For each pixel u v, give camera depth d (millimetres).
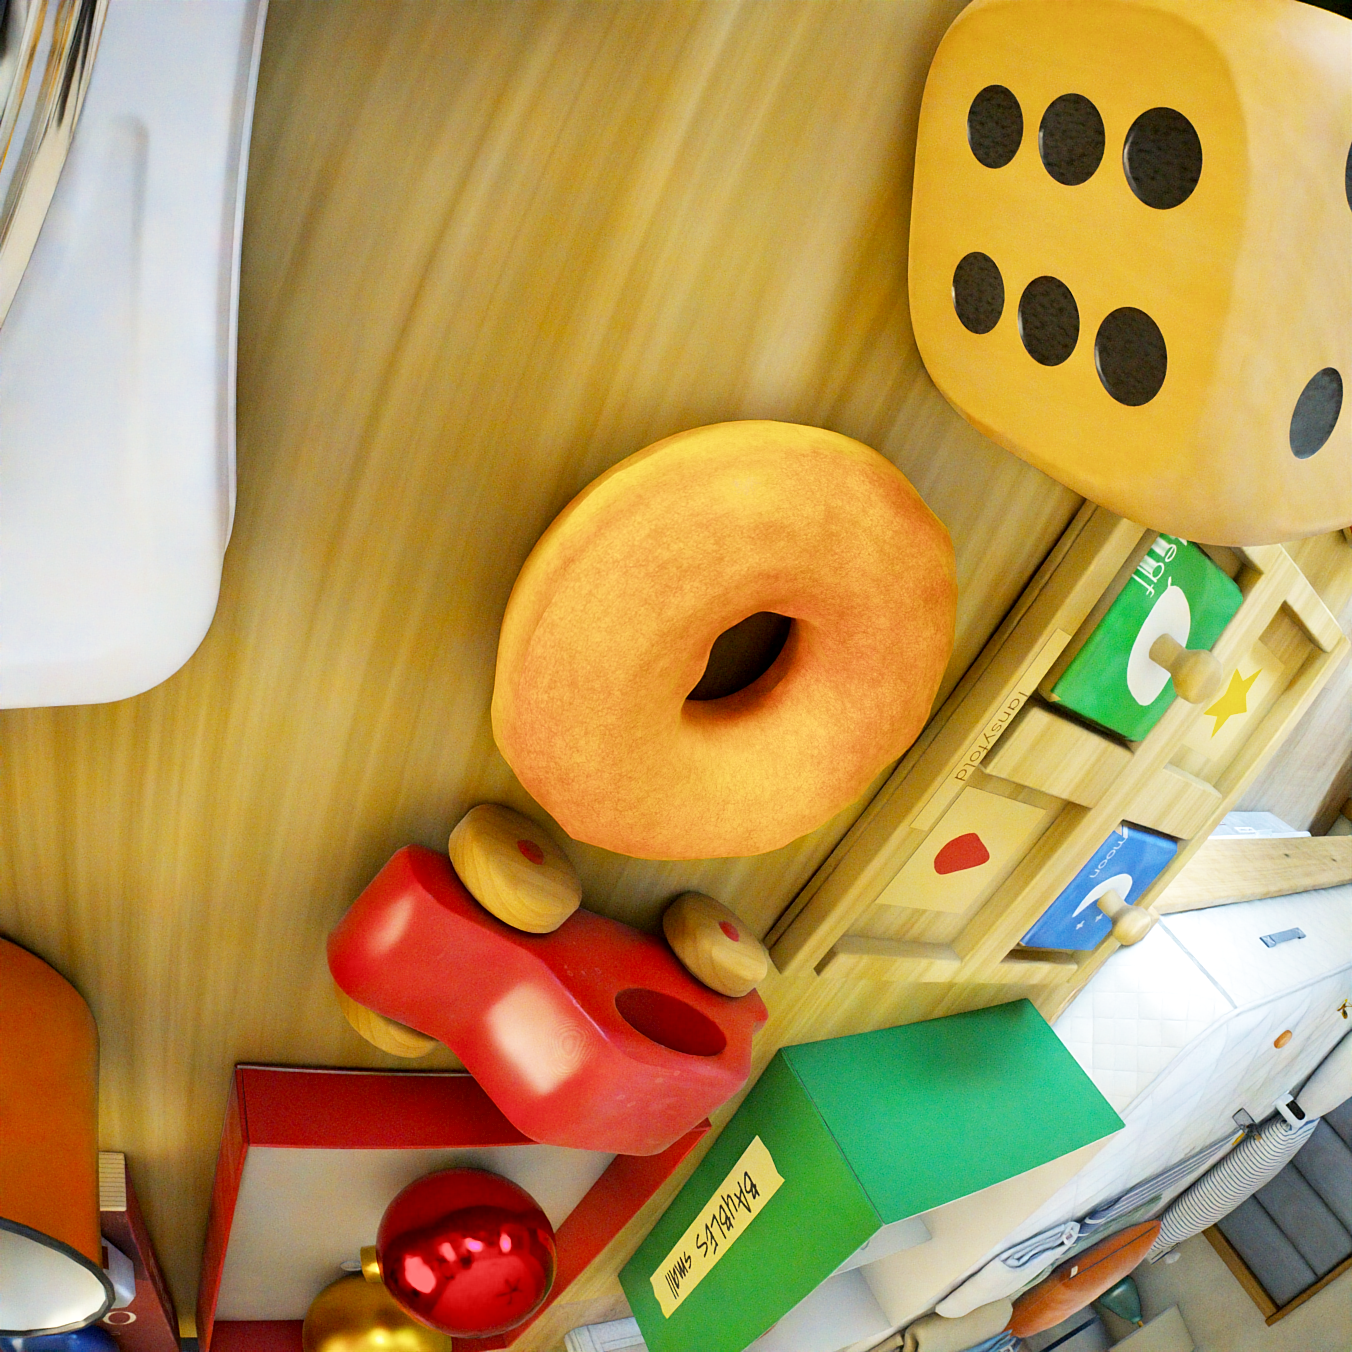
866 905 289
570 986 193
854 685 191
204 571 116
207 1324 269
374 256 136
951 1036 370
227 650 164
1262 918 1602
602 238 150
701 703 204
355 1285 304
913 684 190
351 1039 240
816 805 200
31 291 85
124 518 107
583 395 166
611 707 162
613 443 174
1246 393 108
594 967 206
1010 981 351
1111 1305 2818
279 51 111
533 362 158
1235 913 1565
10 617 107
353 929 189
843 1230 288
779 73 143
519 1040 193
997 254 143
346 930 190
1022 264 138
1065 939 348
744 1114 349
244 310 132
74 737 159
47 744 157
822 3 137
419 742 194
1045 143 125
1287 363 105
